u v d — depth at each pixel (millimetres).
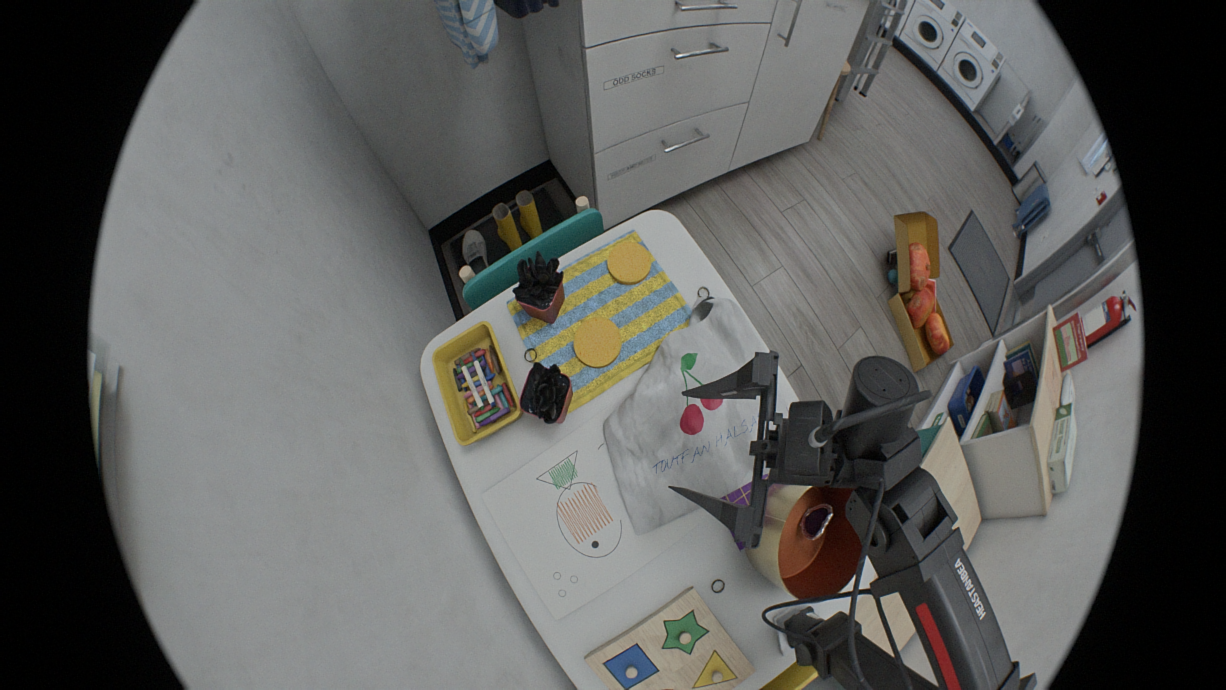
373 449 323
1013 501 389
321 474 216
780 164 1331
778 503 386
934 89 1996
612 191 946
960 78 1591
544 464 487
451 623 276
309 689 76
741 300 1129
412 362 553
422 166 897
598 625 416
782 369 1057
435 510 392
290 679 67
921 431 714
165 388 61
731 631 405
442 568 329
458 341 506
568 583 435
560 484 479
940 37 1496
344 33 389
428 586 283
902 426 185
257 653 56
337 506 218
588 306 555
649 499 465
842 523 402
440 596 291
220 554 70
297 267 278
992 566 358
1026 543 274
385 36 477
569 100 720
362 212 543
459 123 856
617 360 528
